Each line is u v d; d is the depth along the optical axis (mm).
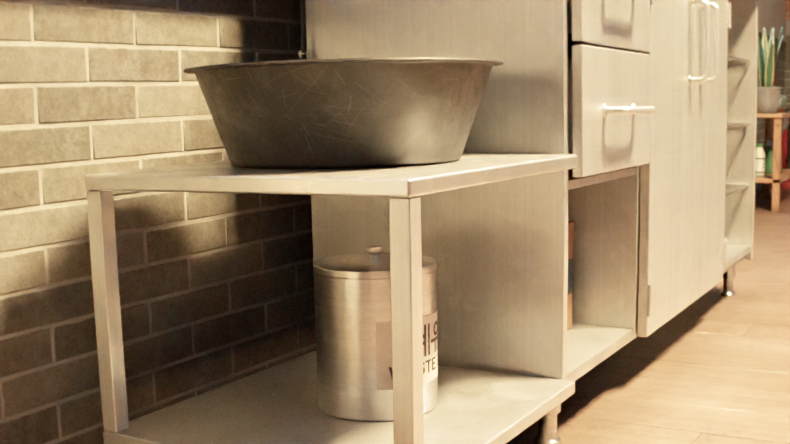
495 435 1315
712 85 2250
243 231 1775
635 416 1771
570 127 1532
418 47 1605
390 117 1229
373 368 1372
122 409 1364
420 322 1111
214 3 1660
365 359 1371
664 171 1928
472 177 1192
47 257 1402
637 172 1851
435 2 1576
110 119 1483
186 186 1220
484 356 1638
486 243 1603
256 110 1246
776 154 4886
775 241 3902
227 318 1756
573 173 1530
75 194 1435
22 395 1377
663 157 1915
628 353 2214
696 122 2133
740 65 2736
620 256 1894
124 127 1508
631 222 1872
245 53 1741
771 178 4967
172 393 1647
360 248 1723
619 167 1678
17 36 1320
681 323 2496
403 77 1209
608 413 1794
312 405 1470
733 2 2715
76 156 1430
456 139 1317
